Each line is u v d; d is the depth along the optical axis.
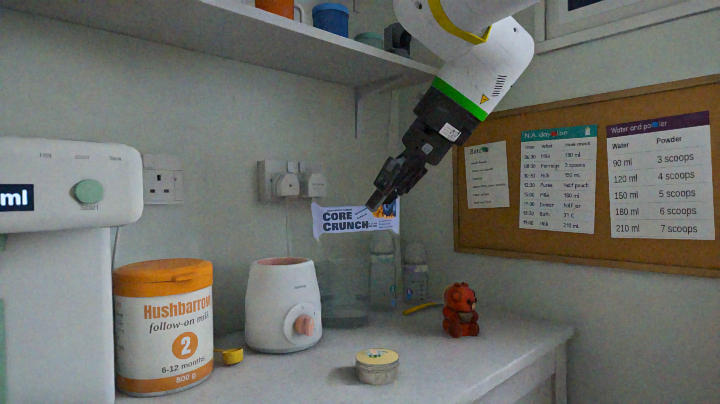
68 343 0.420
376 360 0.575
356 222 0.724
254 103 0.858
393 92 1.155
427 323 0.837
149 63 0.718
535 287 0.901
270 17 0.654
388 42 0.961
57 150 0.326
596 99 0.790
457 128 0.639
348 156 1.039
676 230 0.709
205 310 0.594
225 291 0.814
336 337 0.763
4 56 0.587
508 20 0.583
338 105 1.016
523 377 0.688
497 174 0.942
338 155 1.016
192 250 0.770
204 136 0.785
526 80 0.904
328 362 0.649
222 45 0.744
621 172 0.766
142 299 0.543
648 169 0.736
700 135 0.683
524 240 0.902
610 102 0.777
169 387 0.552
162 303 0.547
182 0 0.573
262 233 0.871
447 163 1.056
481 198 0.973
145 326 0.543
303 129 0.943
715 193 0.672
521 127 0.901
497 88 0.617
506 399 0.648
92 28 0.660
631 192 0.755
